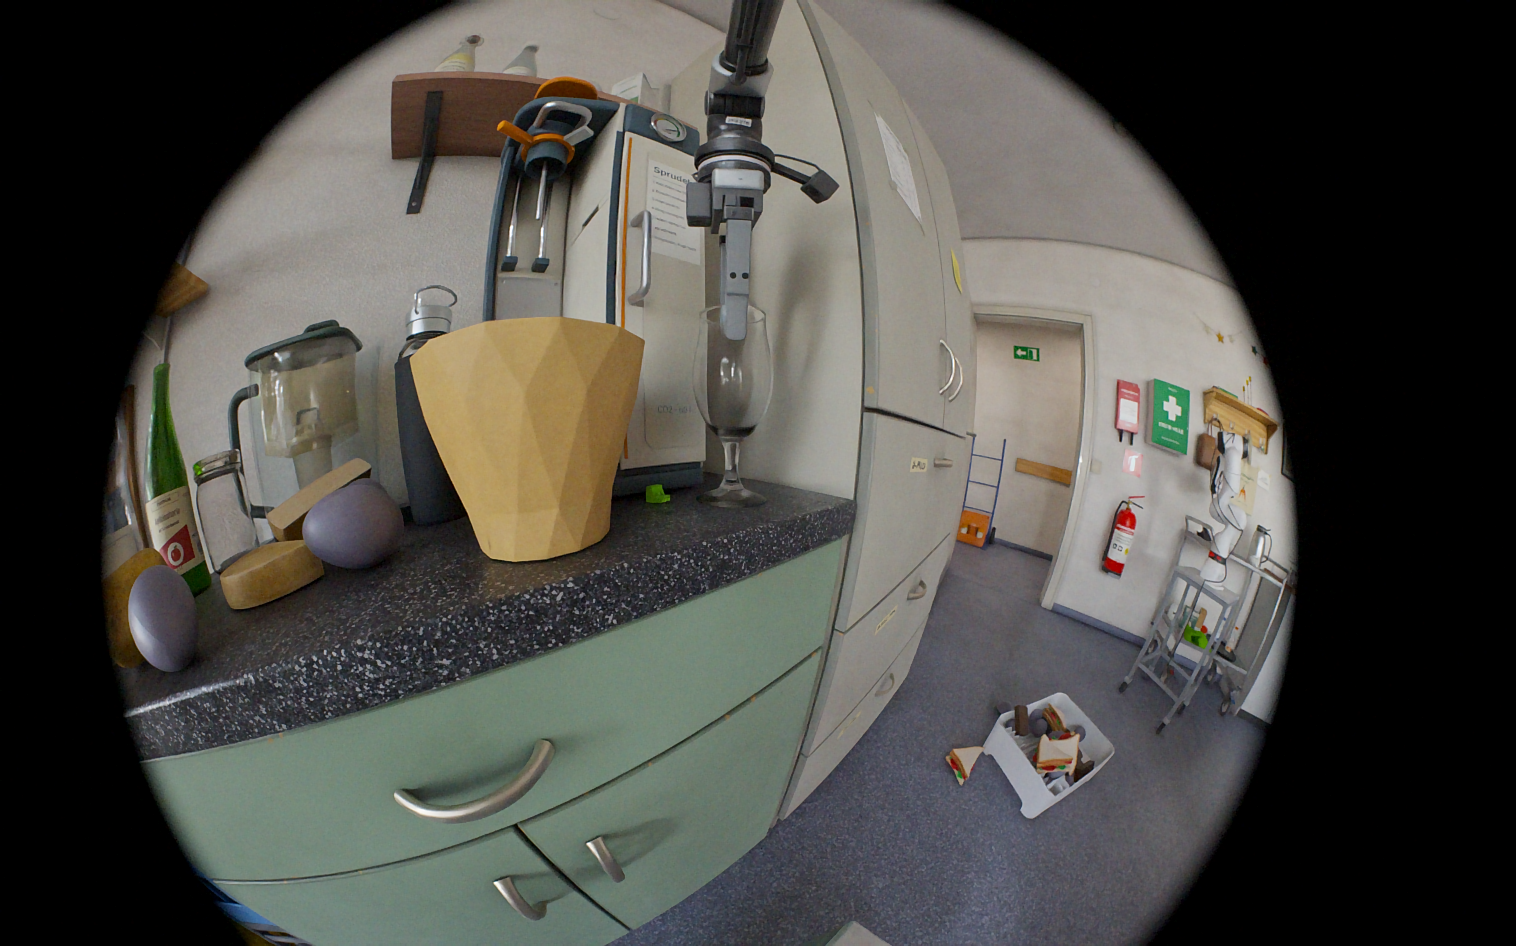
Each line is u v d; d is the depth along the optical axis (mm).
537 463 152
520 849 187
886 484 404
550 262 307
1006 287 1230
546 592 152
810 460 426
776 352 418
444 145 178
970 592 1888
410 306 313
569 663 180
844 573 433
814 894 515
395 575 158
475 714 148
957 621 1584
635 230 234
